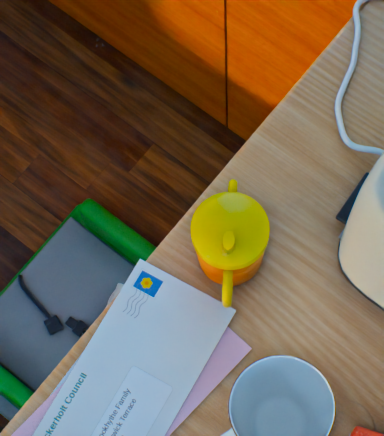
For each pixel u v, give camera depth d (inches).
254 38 67.86
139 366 43.97
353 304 44.68
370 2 49.14
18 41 89.28
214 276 44.15
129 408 43.44
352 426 43.08
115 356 44.14
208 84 78.74
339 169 46.60
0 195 84.98
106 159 85.64
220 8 67.71
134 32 80.30
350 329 44.34
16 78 88.20
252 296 44.93
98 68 88.23
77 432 43.21
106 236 76.26
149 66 83.76
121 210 84.23
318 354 44.06
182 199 84.34
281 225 45.88
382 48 48.38
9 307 76.10
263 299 44.88
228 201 42.53
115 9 79.23
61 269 76.86
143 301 44.84
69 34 89.33
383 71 48.02
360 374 43.74
